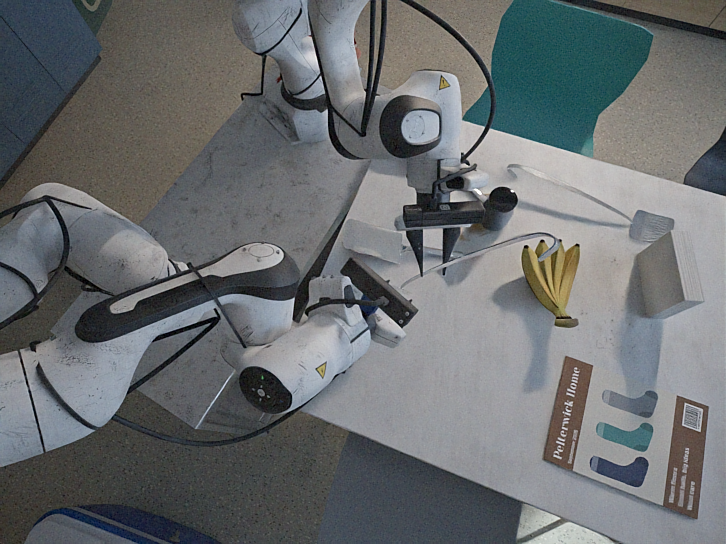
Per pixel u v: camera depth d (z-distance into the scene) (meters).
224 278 0.532
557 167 1.100
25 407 0.428
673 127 2.031
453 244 0.796
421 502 1.099
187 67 2.219
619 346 0.937
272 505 1.503
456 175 0.687
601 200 1.064
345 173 1.148
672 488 0.834
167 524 1.398
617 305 0.970
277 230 1.093
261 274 0.545
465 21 2.296
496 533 1.069
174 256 1.073
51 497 1.525
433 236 1.039
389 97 0.649
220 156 1.175
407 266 1.012
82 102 2.151
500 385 0.913
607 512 0.826
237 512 1.498
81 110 2.134
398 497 1.104
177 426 1.601
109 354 0.466
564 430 0.874
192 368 0.974
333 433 1.582
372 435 0.883
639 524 0.818
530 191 1.077
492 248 0.732
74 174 2.002
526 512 1.481
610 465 0.850
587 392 0.899
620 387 0.902
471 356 0.936
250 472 1.542
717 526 0.815
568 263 0.952
